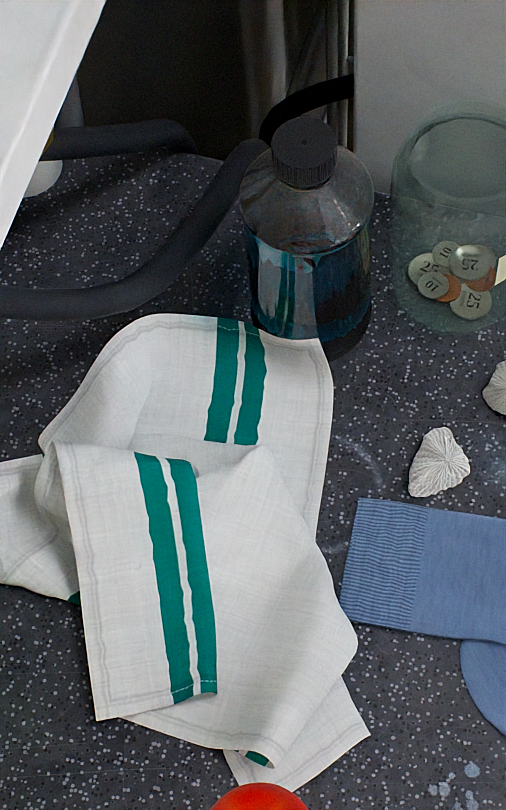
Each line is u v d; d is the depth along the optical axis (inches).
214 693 31.33
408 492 33.42
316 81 78.16
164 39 53.22
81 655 32.08
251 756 30.28
